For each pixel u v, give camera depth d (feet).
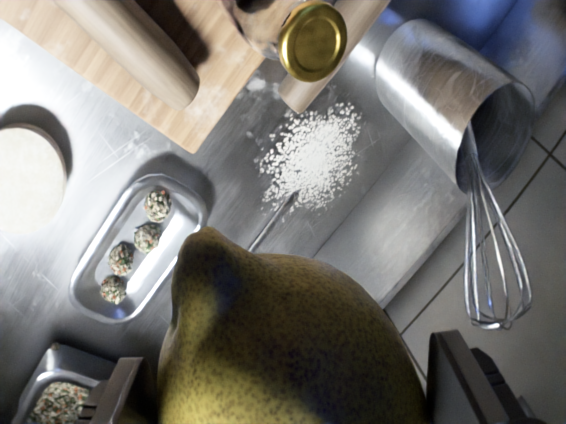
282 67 1.530
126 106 1.297
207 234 0.368
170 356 0.361
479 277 1.581
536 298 1.405
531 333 1.375
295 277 0.372
